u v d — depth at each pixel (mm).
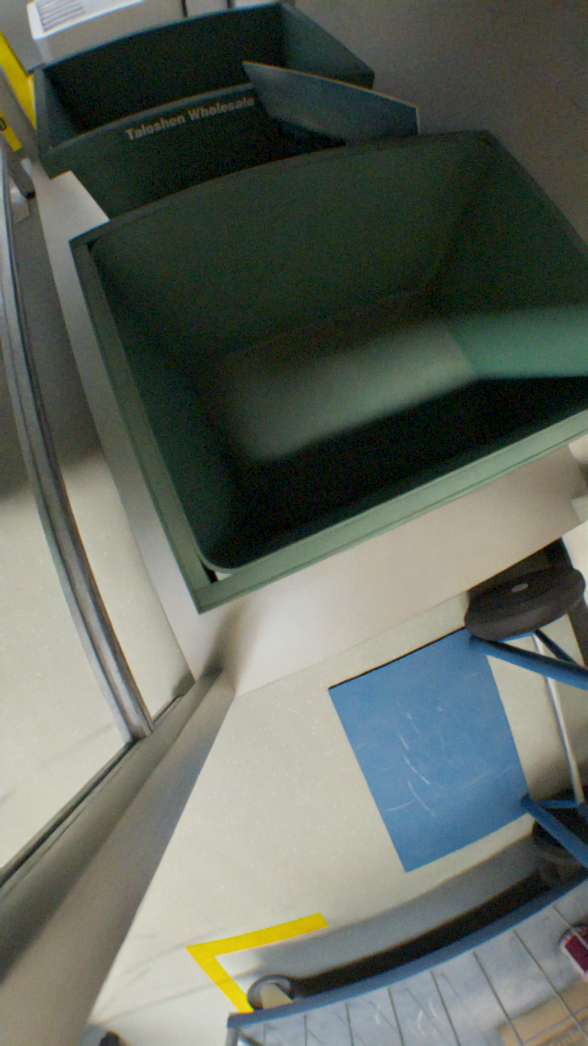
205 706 357
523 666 512
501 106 337
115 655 497
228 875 654
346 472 476
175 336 421
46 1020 58
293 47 419
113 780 214
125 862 141
